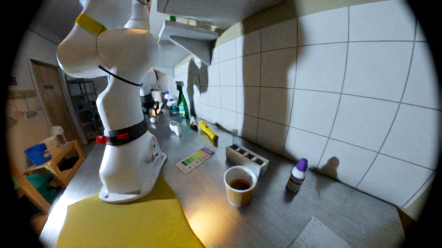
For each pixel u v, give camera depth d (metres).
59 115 1.236
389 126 0.110
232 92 0.433
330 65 0.173
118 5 0.150
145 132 0.270
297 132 0.269
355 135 0.162
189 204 0.188
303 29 0.188
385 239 0.064
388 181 0.112
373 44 0.104
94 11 0.123
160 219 0.152
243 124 0.429
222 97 0.491
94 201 0.152
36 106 0.731
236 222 0.155
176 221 0.152
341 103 0.174
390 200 0.105
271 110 0.319
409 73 0.073
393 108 0.102
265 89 0.317
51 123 1.025
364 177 0.150
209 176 0.263
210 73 0.518
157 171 0.257
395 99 0.097
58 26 0.876
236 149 0.310
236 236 0.133
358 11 0.101
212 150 0.375
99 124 2.524
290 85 0.255
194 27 0.331
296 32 0.202
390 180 0.109
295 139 0.277
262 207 0.178
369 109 0.135
